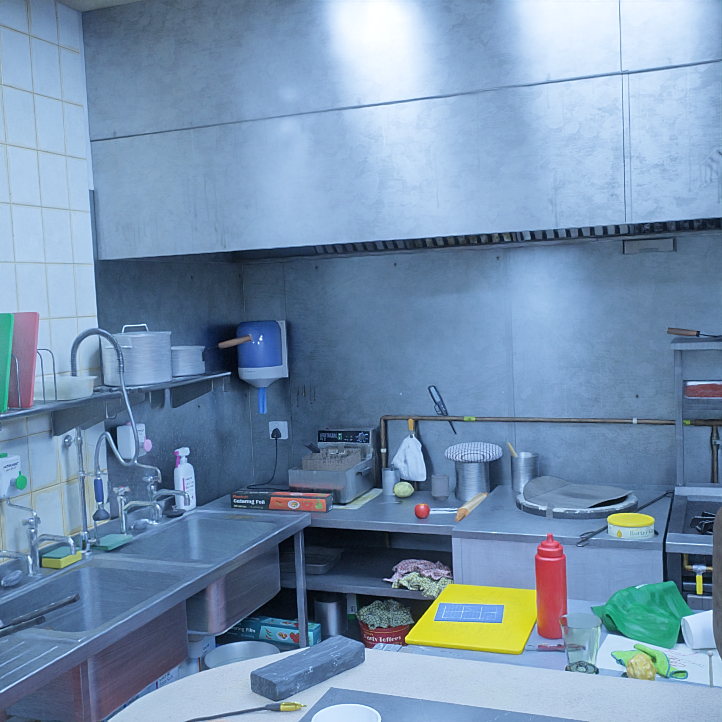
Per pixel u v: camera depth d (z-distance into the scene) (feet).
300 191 10.435
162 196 11.139
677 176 8.897
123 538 11.301
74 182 11.177
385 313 14.230
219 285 14.411
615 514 10.839
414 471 13.842
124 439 11.713
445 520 12.154
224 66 10.650
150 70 11.033
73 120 11.175
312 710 4.349
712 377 12.508
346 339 14.520
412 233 9.974
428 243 13.504
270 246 10.640
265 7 10.387
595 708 4.250
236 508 13.366
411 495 13.743
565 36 9.176
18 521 10.200
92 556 10.811
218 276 14.386
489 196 9.619
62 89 10.995
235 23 10.549
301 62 10.279
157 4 10.917
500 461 13.738
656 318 12.718
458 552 11.098
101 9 11.220
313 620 14.125
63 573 10.269
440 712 4.269
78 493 11.161
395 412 14.310
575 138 9.239
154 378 11.076
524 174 9.462
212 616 10.622
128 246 11.386
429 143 9.815
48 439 10.675
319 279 14.607
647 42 8.876
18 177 10.278
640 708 4.230
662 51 8.832
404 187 9.963
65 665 7.762
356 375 14.508
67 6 11.115
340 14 10.054
